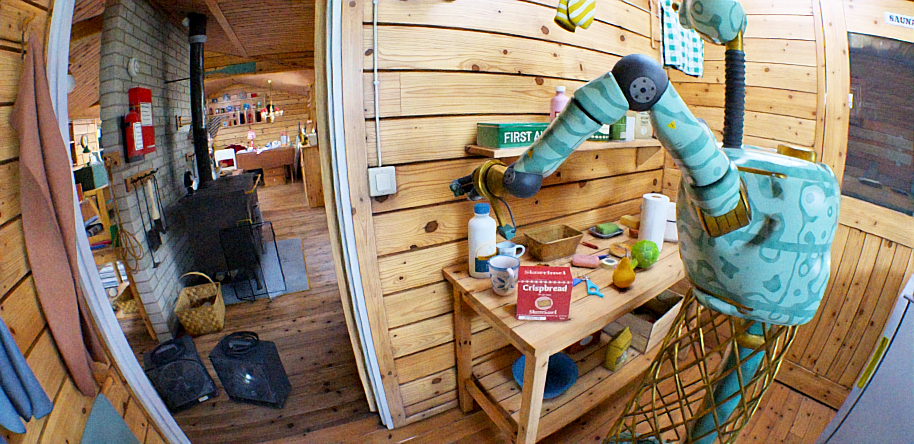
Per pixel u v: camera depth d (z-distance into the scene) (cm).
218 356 112.9
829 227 36.3
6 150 21.9
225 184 226.8
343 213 93.9
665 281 101.5
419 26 92.7
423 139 101.2
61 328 34.7
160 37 162.2
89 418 32.3
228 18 195.5
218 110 672.8
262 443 101.7
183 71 226.8
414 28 90.7
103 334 57.0
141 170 146.2
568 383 115.1
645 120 143.1
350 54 82.9
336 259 107.6
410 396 122.6
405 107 95.9
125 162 124.3
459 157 110.1
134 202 133.6
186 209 186.3
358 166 92.1
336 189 94.2
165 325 146.8
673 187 169.8
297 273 256.1
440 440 116.8
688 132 35.8
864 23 59.5
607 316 86.6
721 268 49.4
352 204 93.7
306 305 211.9
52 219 35.4
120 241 121.1
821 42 81.8
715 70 134.2
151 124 150.5
